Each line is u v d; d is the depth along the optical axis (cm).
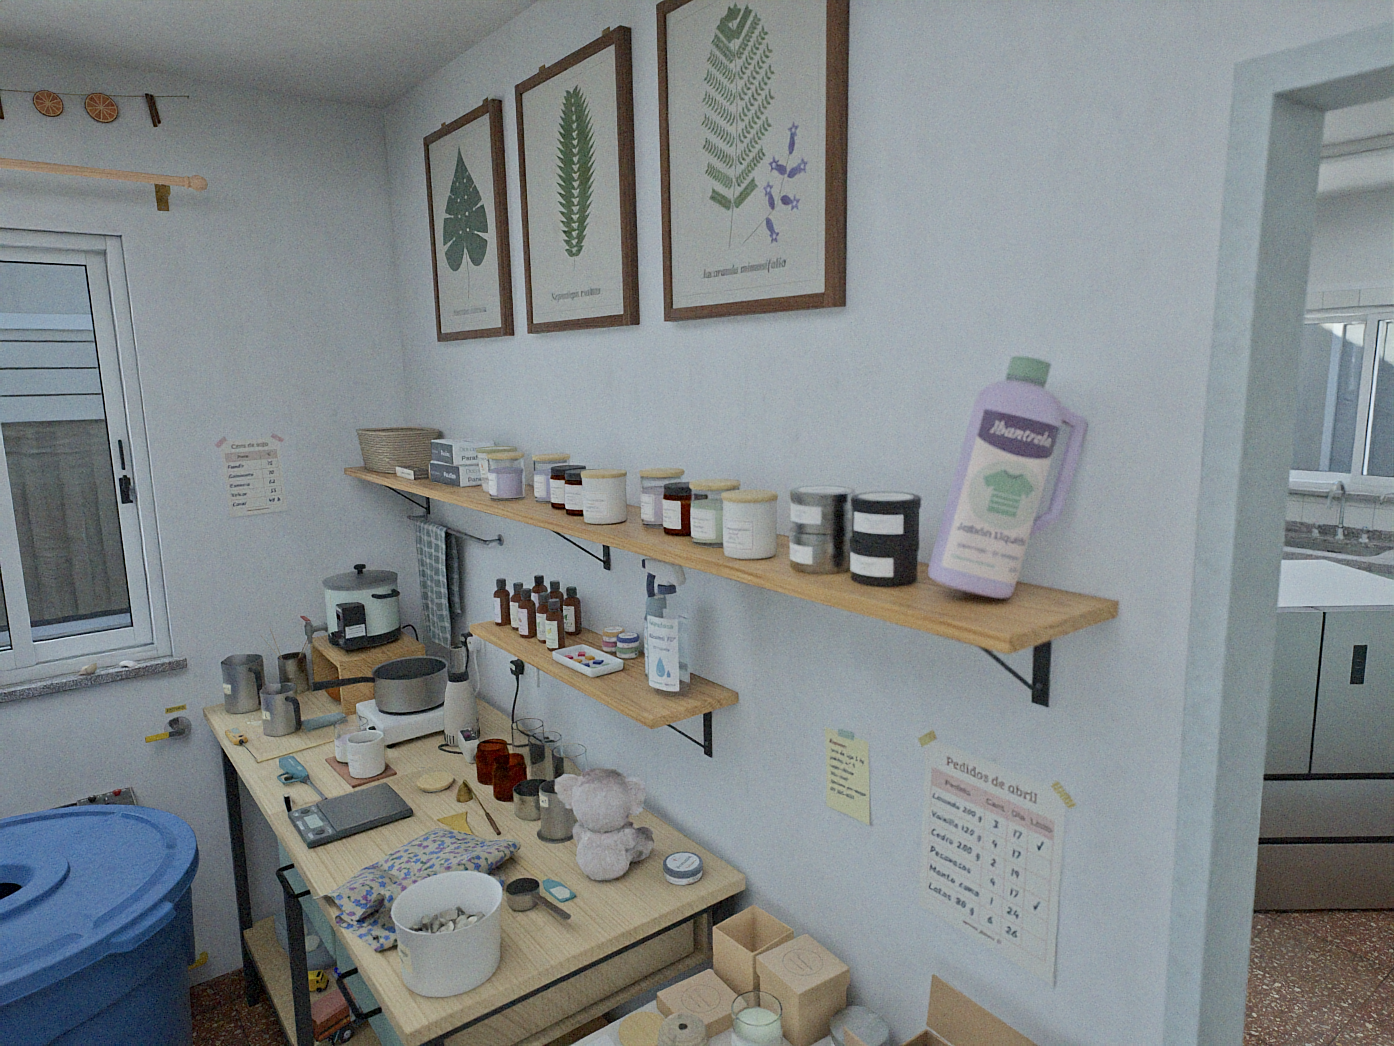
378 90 243.8
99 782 238.6
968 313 113.2
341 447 265.2
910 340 120.8
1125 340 98.0
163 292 234.0
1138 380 97.4
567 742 215.0
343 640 240.5
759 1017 134.8
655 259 164.6
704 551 133.1
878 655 132.0
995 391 99.4
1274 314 90.4
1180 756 98.5
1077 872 110.2
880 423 126.6
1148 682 100.4
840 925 145.4
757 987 145.0
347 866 167.3
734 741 162.3
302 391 256.9
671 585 155.7
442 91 228.3
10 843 187.8
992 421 98.9
